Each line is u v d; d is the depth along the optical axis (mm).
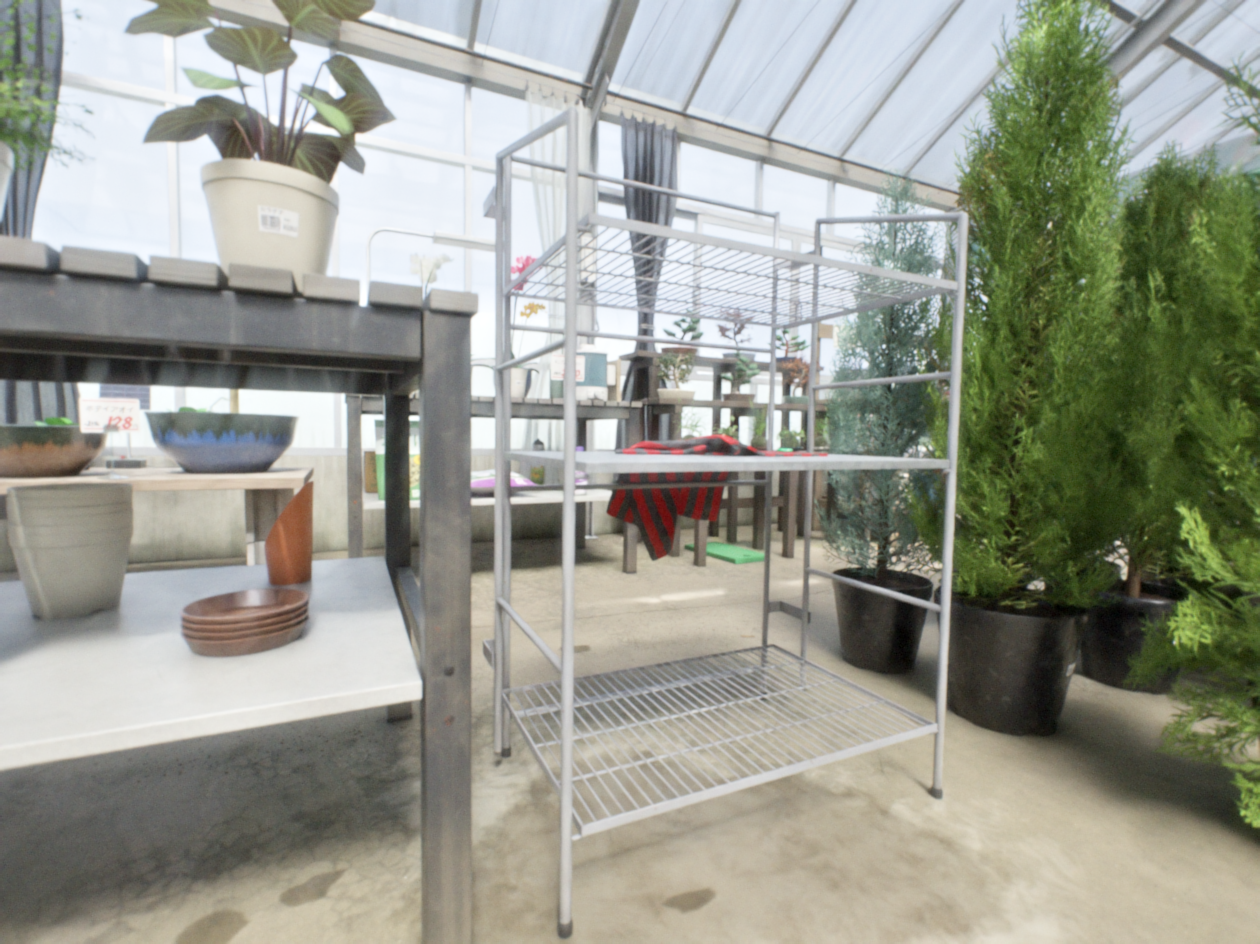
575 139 623
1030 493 1087
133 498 2474
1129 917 712
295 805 900
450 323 572
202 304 488
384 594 884
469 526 591
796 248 3899
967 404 1272
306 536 947
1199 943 676
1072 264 1076
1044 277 1100
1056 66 1099
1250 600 1494
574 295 632
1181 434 1313
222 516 2611
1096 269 1048
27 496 723
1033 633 1099
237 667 604
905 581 1581
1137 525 1313
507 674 1036
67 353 699
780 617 1883
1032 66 1111
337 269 2754
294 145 598
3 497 2156
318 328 525
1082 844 840
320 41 2667
